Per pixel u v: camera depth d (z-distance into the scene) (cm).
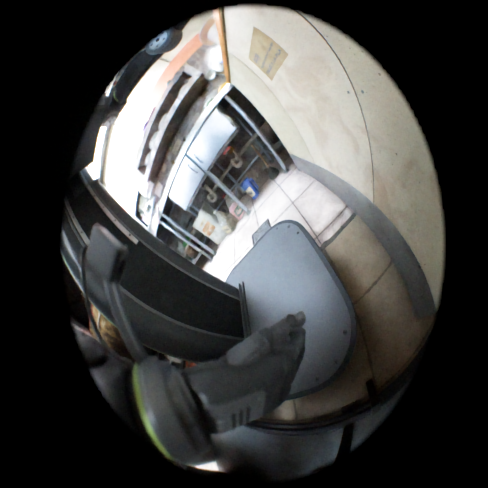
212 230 139.4
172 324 16.0
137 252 16.0
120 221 13.5
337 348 12.9
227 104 82.4
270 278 33.0
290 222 36.3
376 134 7.8
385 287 19.1
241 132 116.5
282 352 6.7
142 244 17.9
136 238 16.9
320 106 18.3
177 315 18.0
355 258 33.5
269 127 82.5
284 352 6.7
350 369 17.4
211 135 71.3
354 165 22.7
